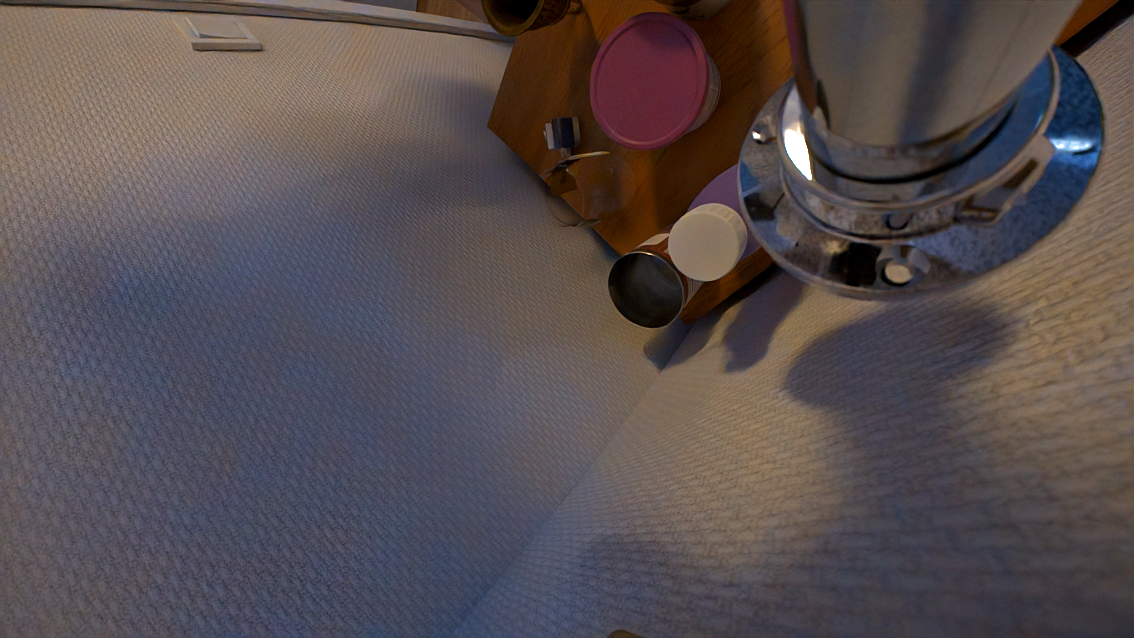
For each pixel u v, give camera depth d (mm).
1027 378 61
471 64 614
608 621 107
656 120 240
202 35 330
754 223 80
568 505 245
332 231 294
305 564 173
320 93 384
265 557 166
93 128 232
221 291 225
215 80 320
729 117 271
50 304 169
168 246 220
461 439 256
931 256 55
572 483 276
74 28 268
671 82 219
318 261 274
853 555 65
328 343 245
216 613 144
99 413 159
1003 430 58
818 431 108
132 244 208
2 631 105
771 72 235
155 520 150
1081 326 58
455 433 256
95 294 184
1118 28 123
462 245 356
